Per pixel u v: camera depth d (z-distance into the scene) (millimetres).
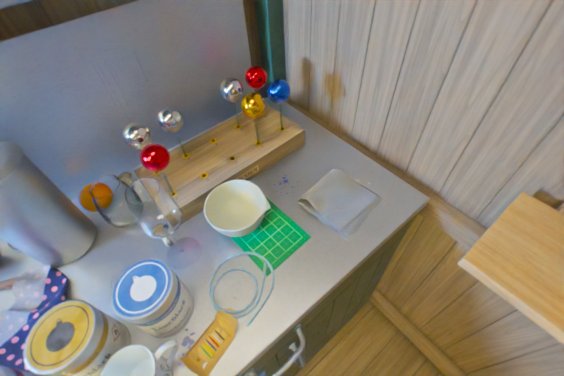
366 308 1354
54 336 434
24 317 568
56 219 579
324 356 1243
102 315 476
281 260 619
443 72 570
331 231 659
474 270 450
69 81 615
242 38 815
